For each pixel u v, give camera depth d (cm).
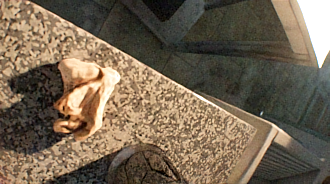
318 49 31.3
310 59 33.6
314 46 30.3
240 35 136.9
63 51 14.8
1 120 13.9
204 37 123.6
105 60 16.5
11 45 12.9
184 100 21.5
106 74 15.6
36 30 13.4
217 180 28.8
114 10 95.1
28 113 14.8
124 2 83.8
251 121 39.9
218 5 90.3
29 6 12.7
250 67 151.0
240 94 154.4
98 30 94.6
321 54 32.3
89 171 18.8
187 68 124.6
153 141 21.2
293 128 143.5
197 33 120.4
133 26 101.8
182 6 95.4
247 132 28.6
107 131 18.5
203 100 22.8
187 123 22.7
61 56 14.8
